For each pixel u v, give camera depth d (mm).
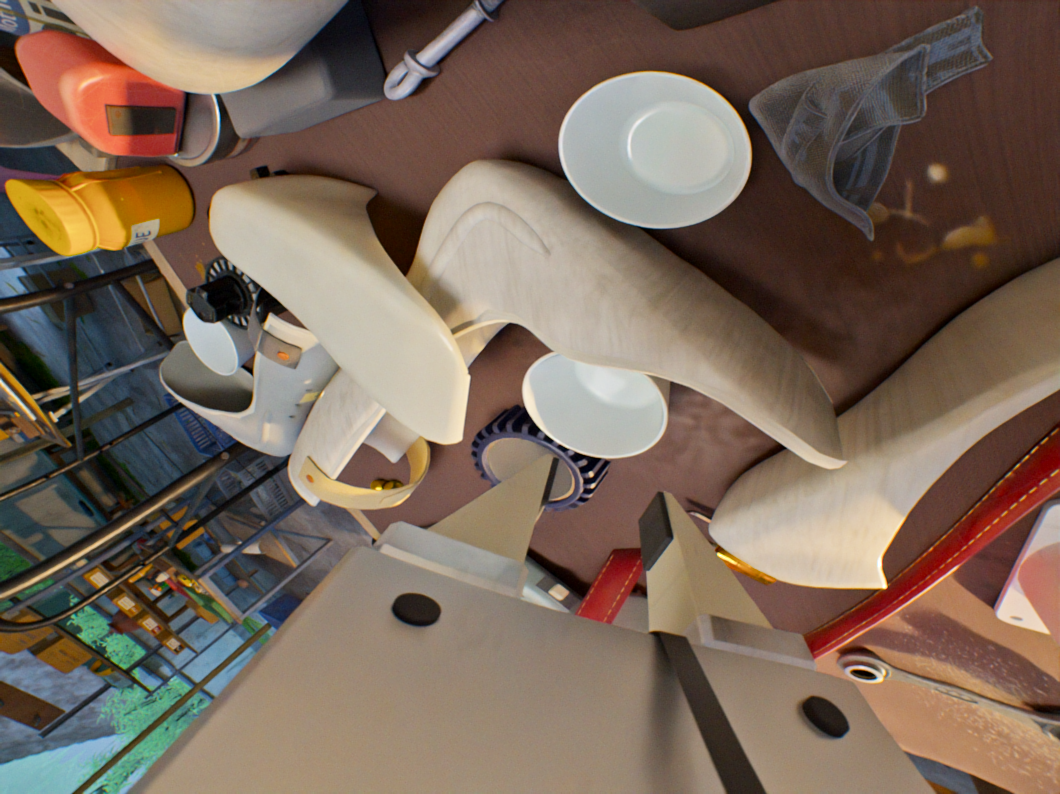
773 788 51
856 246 225
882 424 208
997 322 179
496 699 54
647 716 57
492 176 234
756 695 66
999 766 382
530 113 258
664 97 213
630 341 215
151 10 136
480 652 62
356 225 277
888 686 387
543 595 450
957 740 387
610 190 237
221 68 173
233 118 278
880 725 67
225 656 6230
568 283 226
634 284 216
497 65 247
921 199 198
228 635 6282
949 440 167
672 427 338
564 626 73
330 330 285
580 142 224
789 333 268
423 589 72
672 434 341
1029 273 186
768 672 72
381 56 268
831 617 370
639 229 260
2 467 4183
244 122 276
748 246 252
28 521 4370
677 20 182
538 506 126
